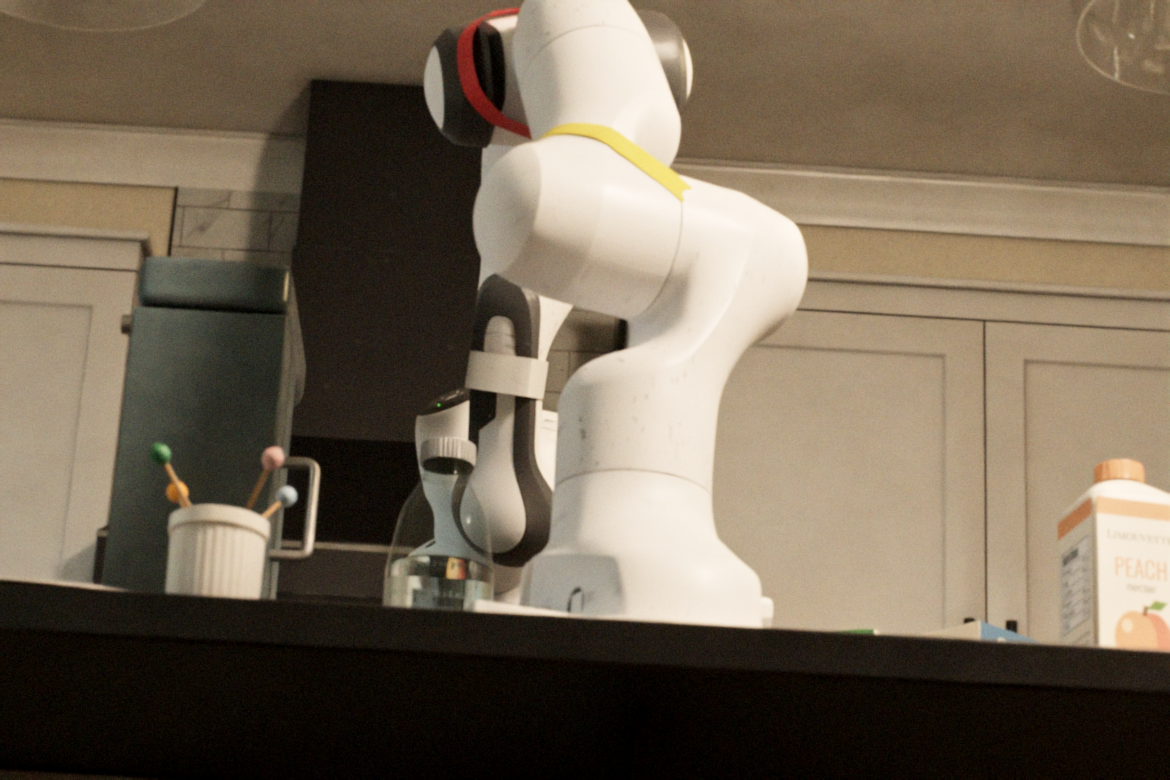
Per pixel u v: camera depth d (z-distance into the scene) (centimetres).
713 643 161.0
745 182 478.9
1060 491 427.8
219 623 160.2
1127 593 194.5
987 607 419.7
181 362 220.7
